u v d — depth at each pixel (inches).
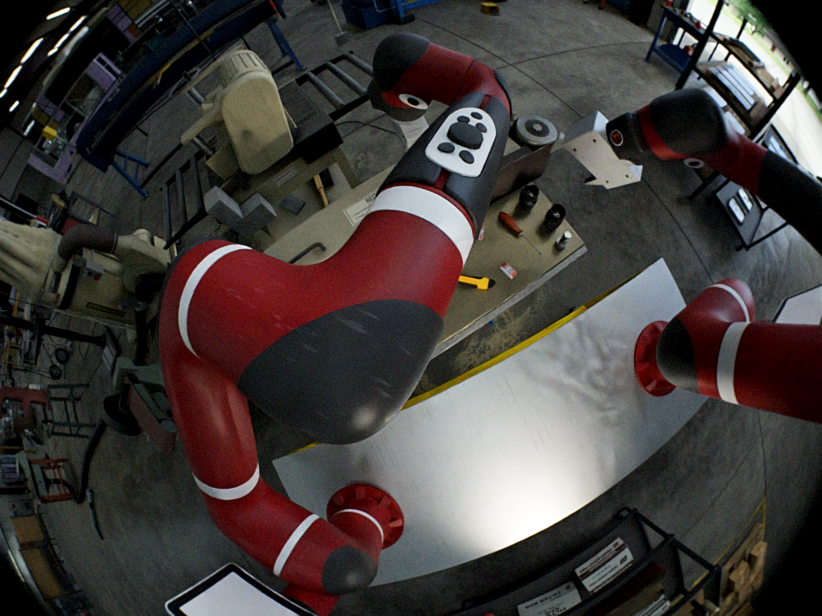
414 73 11.98
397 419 26.81
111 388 75.14
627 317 24.54
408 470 25.58
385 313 6.40
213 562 55.07
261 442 60.49
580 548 42.57
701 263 49.26
